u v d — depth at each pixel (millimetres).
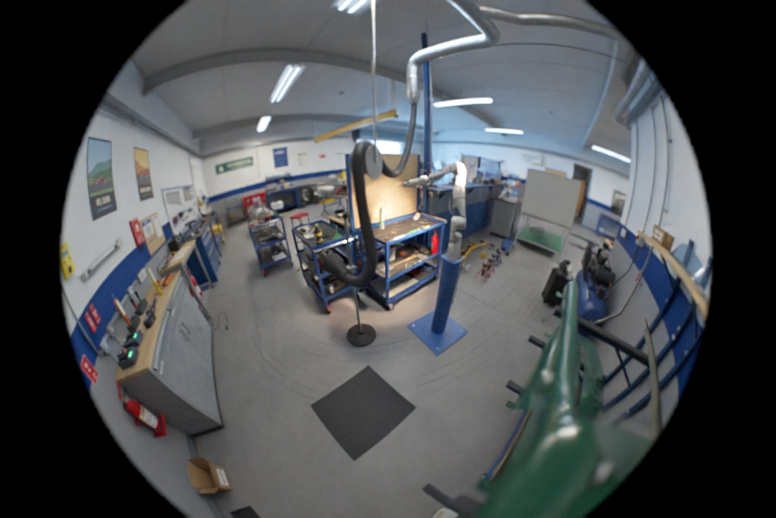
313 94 3372
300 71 1701
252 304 2158
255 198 5543
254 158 5359
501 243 3720
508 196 4026
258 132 5022
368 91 3628
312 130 6338
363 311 2129
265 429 889
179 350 777
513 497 117
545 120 3538
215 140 4066
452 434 937
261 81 2037
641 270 600
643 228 639
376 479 677
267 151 5575
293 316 2025
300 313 2075
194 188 3075
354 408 1159
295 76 1827
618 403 325
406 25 1153
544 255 3207
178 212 2033
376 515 425
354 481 656
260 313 2026
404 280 2359
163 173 1445
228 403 980
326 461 768
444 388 1287
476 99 2915
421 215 2457
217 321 1805
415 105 1703
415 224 2201
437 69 2348
